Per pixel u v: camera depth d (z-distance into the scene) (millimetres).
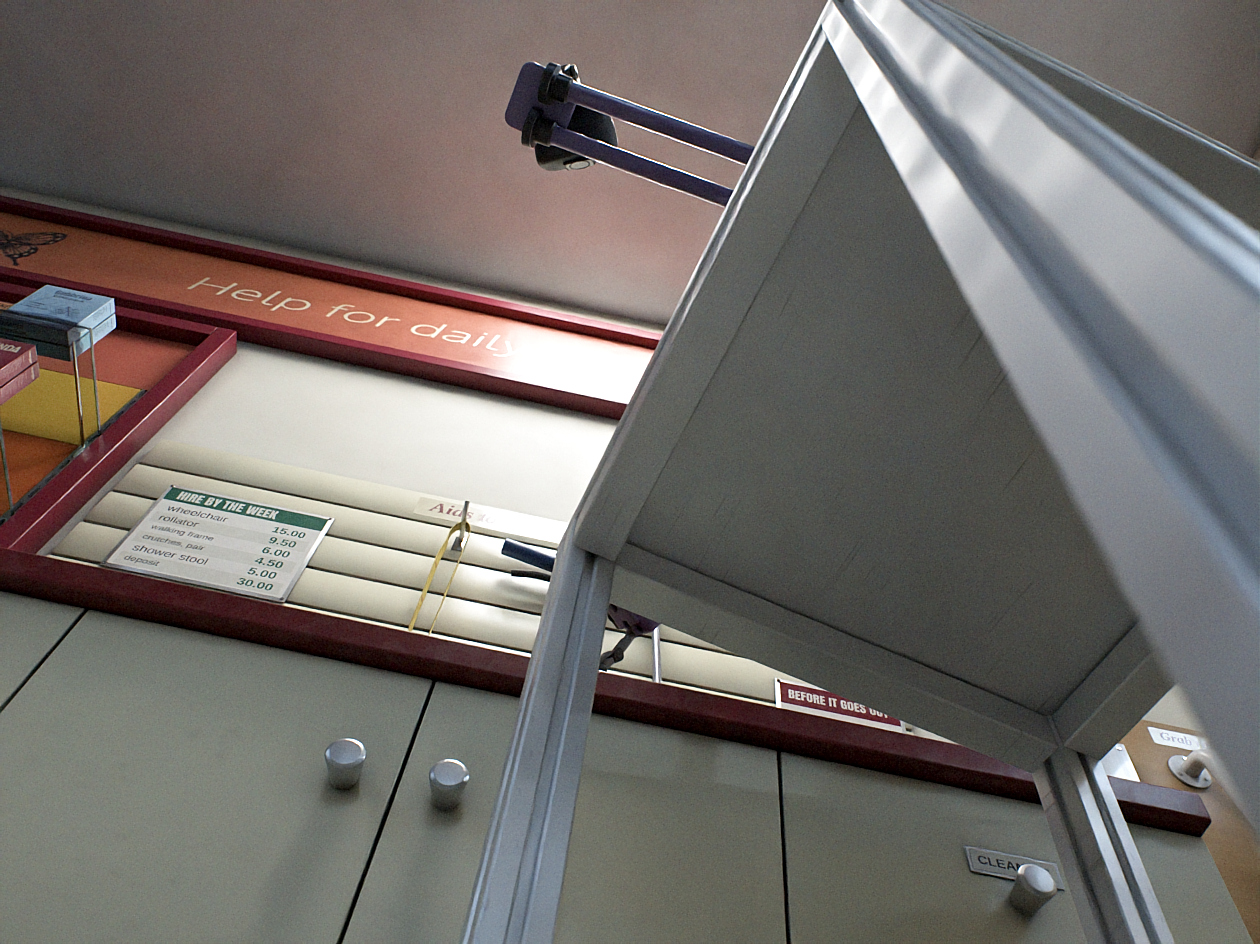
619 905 770
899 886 832
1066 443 168
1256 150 2681
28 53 2853
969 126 278
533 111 973
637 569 794
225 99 2866
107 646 893
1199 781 1773
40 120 2946
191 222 3058
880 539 797
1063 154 214
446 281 3062
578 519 799
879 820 887
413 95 2813
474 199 2943
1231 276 145
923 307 700
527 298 3065
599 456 2369
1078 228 194
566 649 687
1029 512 772
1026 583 804
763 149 647
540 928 514
